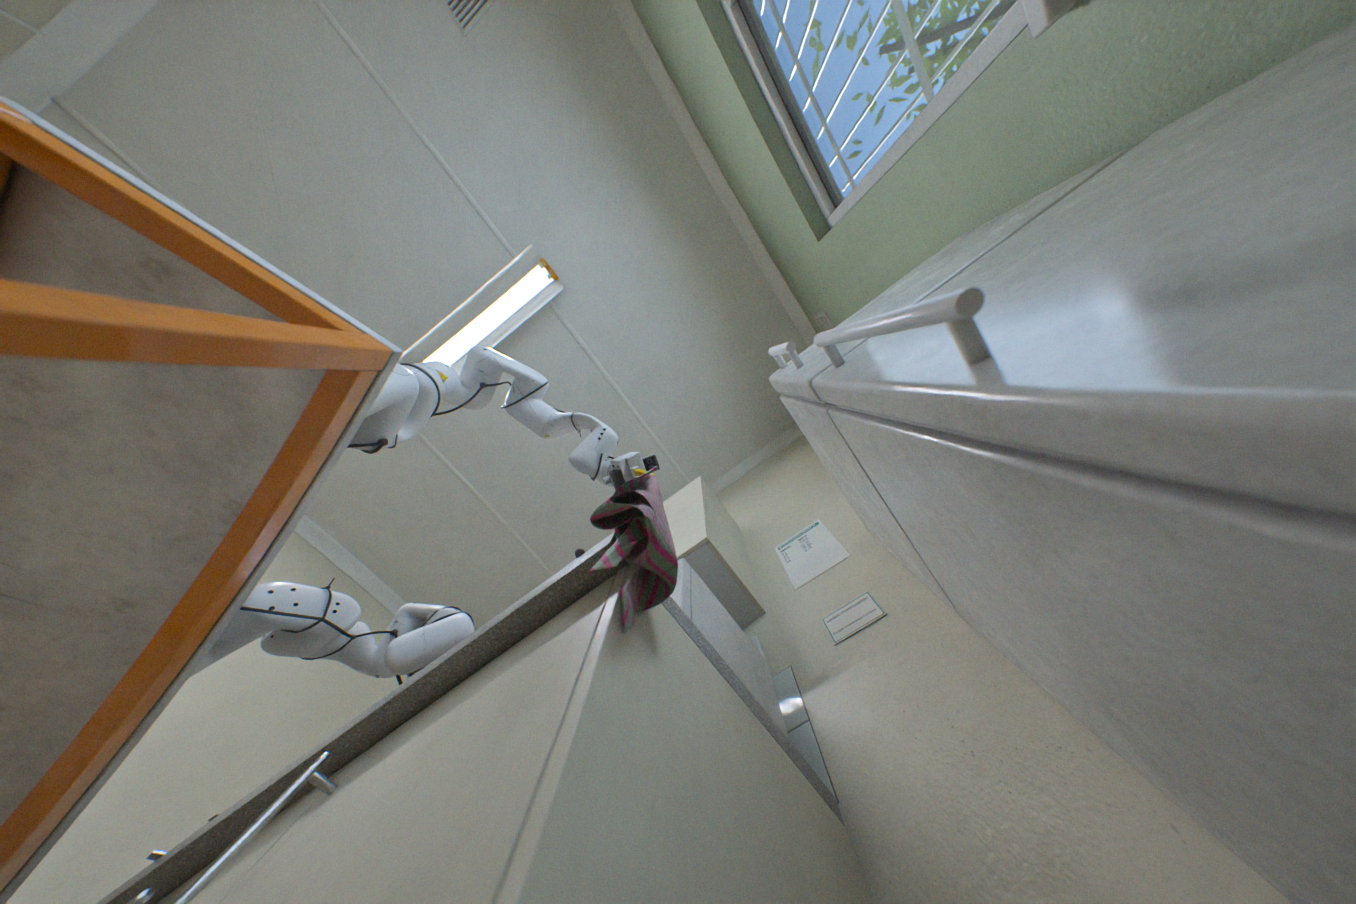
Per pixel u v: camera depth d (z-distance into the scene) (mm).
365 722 586
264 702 2040
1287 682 238
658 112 2086
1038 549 353
